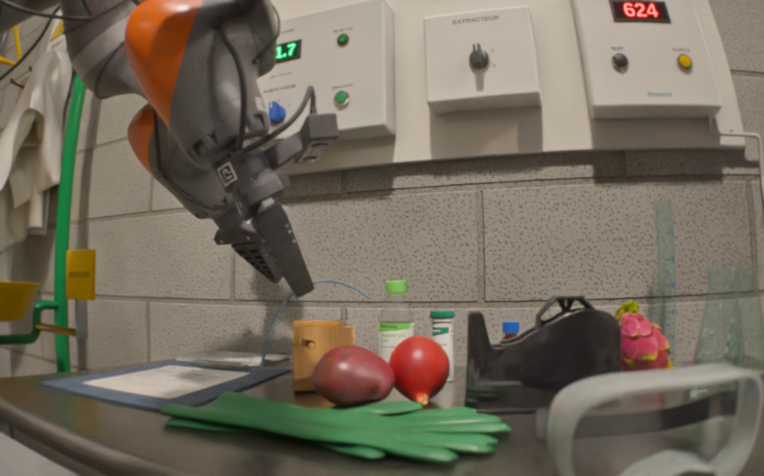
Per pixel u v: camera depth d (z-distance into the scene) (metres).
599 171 0.780
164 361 0.800
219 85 0.470
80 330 0.901
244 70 0.491
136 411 0.461
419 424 0.426
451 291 0.855
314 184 0.963
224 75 0.472
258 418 0.417
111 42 0.601
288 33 0.926
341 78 0.876
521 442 0.382
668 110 0.686
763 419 0.311
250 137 0.501
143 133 0.684
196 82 0.461
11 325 1.346
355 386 0.512
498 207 0.837
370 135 0.894
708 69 0.645
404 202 0.897
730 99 0.678
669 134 0.723
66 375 0.603
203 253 1.047
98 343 1.158
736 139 0.673
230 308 1.012
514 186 0.830
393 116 0.880
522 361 0.488
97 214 1.190
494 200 0.840
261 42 0.495
